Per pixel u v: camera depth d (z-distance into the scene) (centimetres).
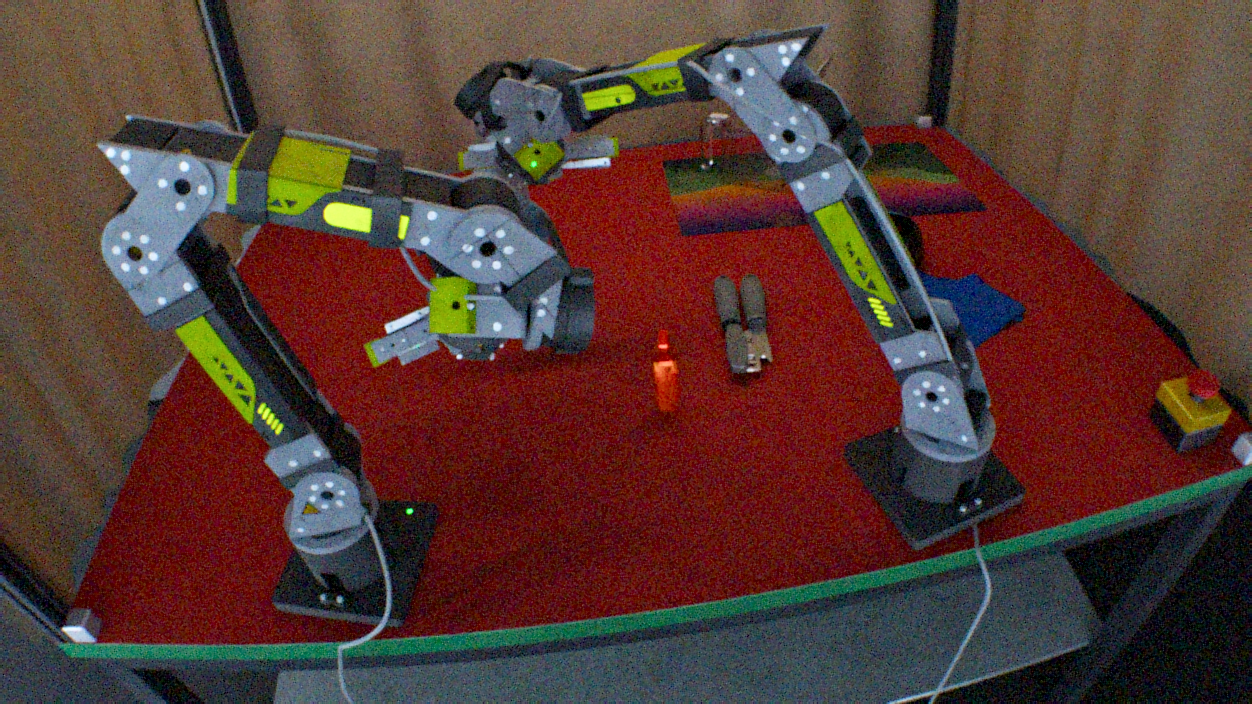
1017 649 102.1
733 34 132.3
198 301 45.0
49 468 66.1
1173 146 78.6
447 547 70.1
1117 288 94.7
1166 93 78.1
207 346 47.3
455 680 108.1
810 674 104.5
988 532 65.4
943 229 110.3
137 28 90.9
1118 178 93.4
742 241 111.3
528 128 68.4
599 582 65.8
